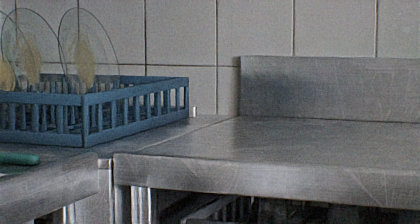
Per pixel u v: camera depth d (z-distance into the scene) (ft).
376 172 3.898
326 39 6.240
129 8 6.846
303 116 6.290
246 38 6.483
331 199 3.994
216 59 6.598
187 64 6.698
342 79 6.146
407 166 4.216
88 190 4.350
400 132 5.494
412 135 5.351
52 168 4.003
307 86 6.254
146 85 5.563
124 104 5.288
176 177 4.300
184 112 6.224
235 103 6.575
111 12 6.914
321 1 6.224
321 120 6.155
